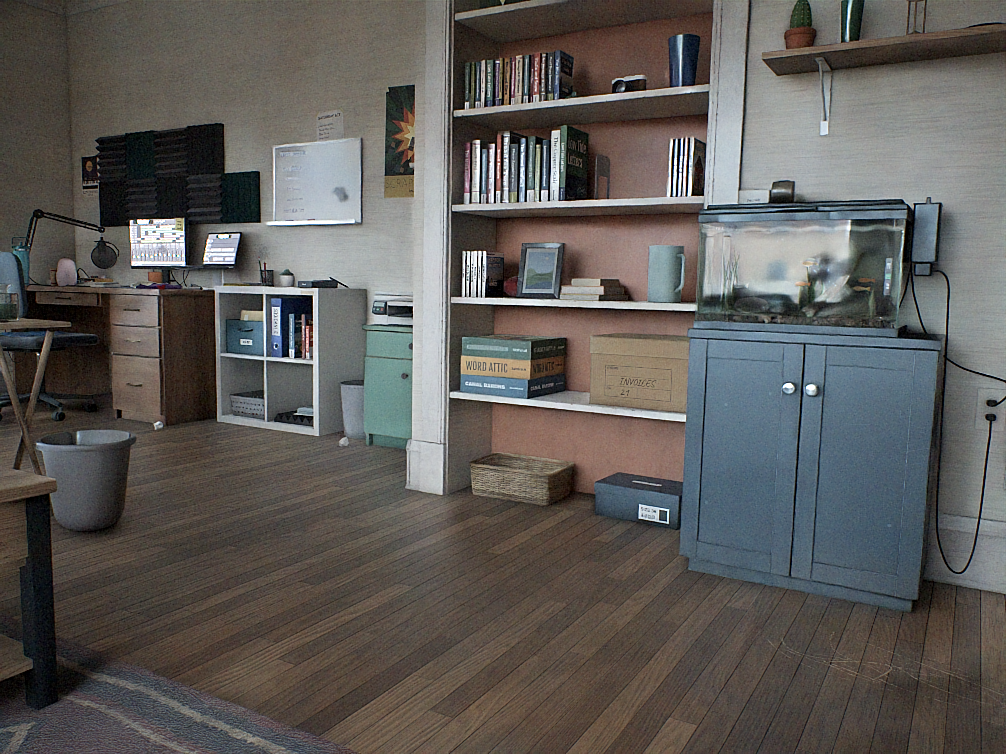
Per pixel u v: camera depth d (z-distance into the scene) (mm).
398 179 4396
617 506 2877
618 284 3001
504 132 2966
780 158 2446
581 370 3198
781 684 1697
